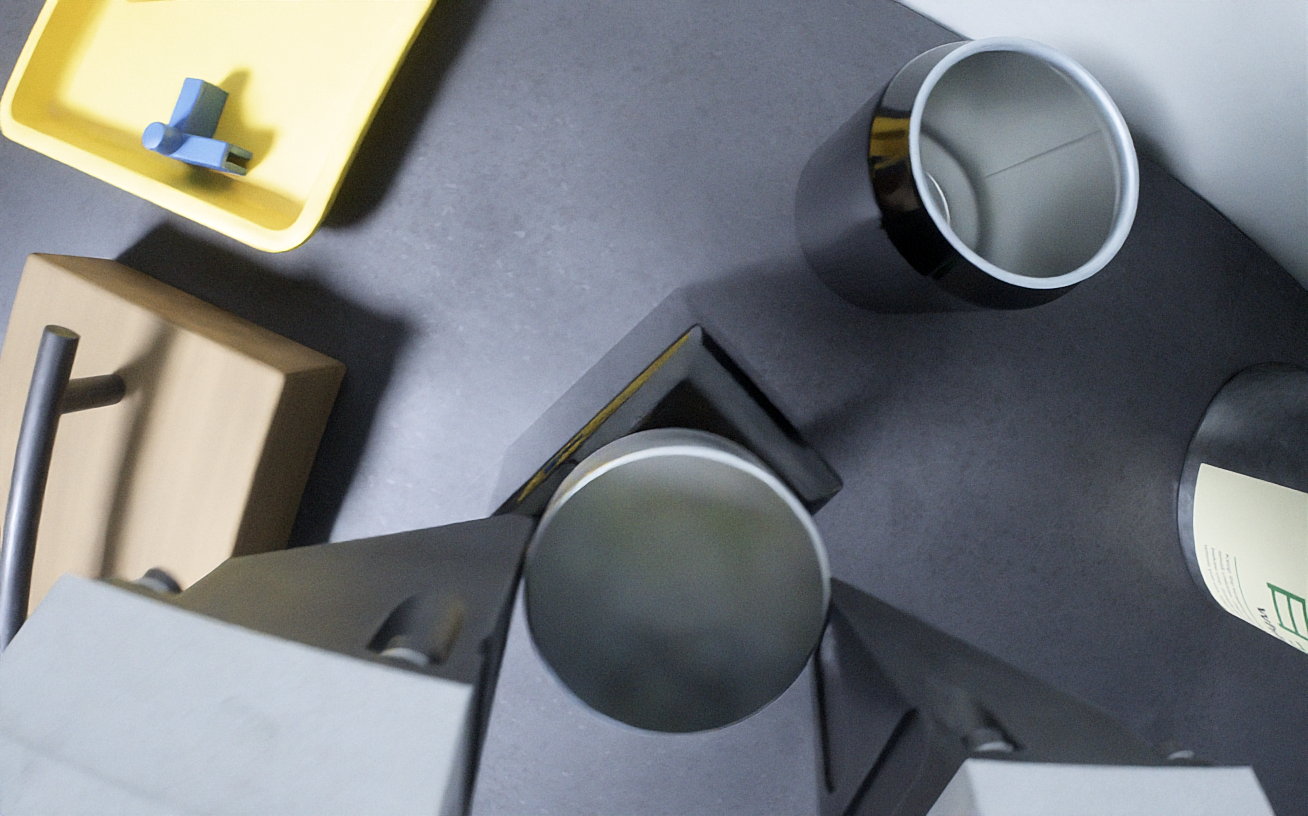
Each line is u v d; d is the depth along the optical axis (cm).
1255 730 31.9
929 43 27.1
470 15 26.4
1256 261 28.7
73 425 22.1
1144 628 30.7
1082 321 28.8
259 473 23.1
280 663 6.5
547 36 26.6
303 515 28.6
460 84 26.7
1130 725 31.3
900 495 29.4
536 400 28.4
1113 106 16.2
